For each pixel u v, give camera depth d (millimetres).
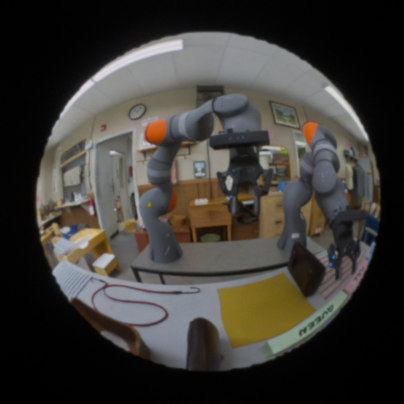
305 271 305
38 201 836
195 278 1449
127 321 217
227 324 251
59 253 622
